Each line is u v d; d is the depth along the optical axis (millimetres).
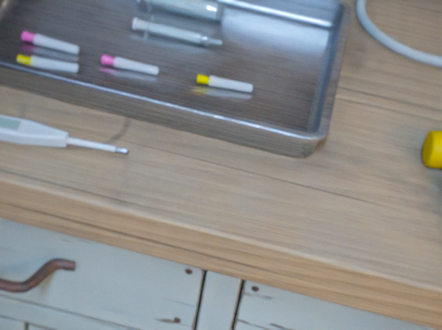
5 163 544
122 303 669
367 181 588
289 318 637
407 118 659
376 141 628
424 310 529
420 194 585
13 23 672
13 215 553
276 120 623
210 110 576
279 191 564
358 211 561
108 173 552
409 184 592
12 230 638
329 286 533
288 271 532
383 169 602
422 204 577
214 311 651
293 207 554
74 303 682
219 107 625
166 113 586
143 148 579
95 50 660
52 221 549
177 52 677
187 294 644
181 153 581
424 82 706
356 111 656
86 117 596
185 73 654
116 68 645
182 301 651
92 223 542
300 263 525
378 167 603
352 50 730
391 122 651
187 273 627
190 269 624
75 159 558
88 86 579
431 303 523
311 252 522
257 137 583
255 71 672
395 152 620
